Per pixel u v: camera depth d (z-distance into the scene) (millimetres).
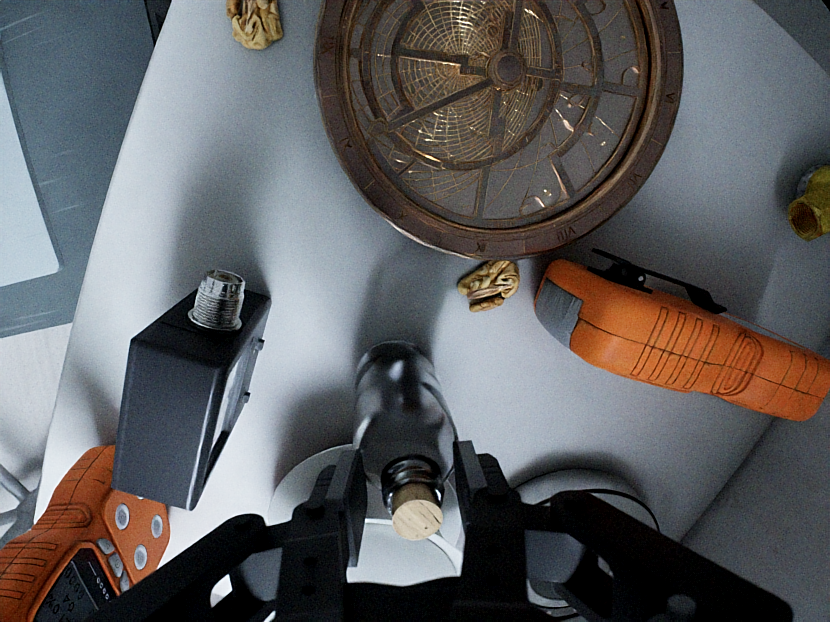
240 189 199
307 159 197
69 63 402
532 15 171
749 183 207
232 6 172
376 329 222
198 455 151
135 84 412
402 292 217
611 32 174
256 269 211
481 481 128
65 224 450
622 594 89
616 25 173
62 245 456
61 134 422
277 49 182
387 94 179
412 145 186
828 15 286
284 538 117
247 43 177
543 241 193
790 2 339
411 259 212
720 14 182
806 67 189
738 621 65
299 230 206
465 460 143
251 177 198
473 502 116
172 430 148
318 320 220
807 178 202
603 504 107
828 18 286
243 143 193
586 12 170
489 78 174
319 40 165
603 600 100
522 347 229
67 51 398
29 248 445
